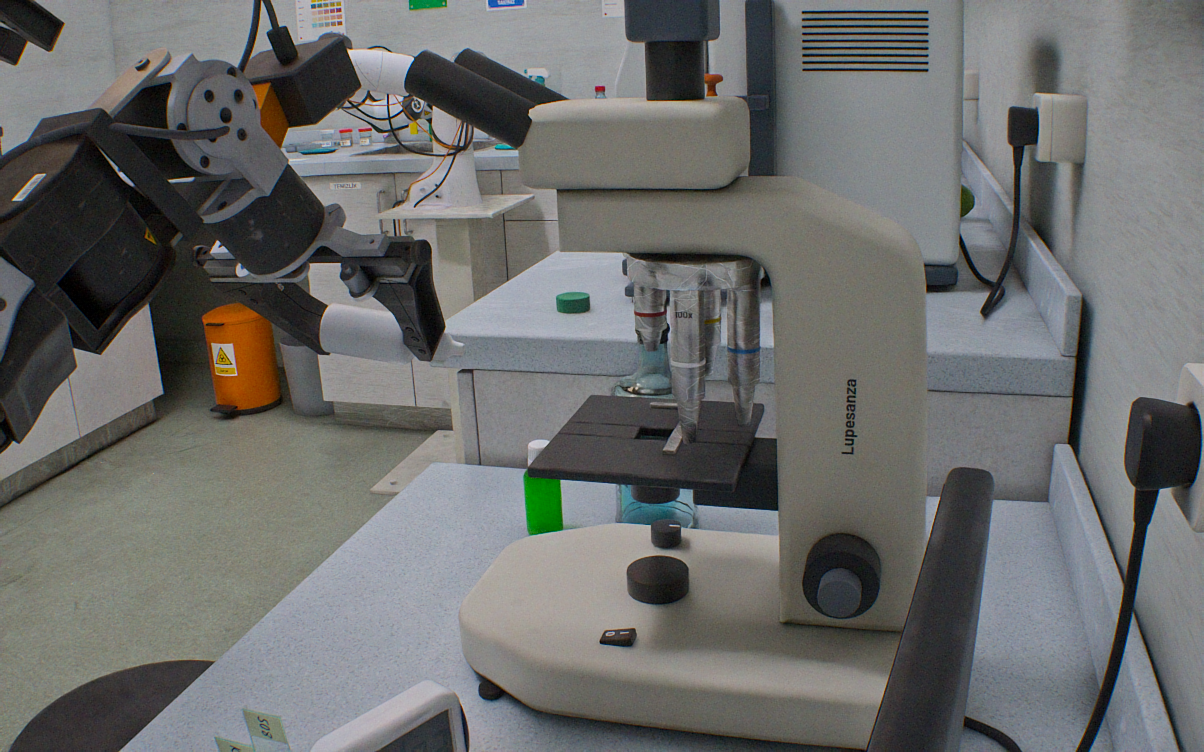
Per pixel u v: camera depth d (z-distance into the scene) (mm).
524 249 2991
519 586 722
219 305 4114
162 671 1043
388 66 2571
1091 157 886
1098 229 856
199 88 446
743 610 677
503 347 1039
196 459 3151
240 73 474
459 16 3467
